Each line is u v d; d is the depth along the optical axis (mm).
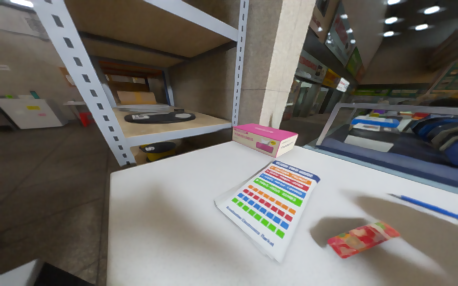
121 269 116
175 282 110
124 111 785
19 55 2517
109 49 660
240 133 422
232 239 145
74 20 396
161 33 456
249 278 114
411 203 209
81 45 234
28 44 2527
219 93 681
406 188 246
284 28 394
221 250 134
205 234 148
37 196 1042
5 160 1524
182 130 448
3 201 983
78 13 359
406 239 153
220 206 183
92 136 2438
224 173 267
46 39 2591
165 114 681
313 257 131
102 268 639
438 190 244
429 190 243
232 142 448
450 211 187
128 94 1159
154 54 711
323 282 114
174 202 190
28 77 2681
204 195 206
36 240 743
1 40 2347
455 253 141
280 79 501
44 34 2583
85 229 813
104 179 1277
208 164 299
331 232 157
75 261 660
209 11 555
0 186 1128
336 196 217
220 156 340
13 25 2358
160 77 1359
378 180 267
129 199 192
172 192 209
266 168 287
